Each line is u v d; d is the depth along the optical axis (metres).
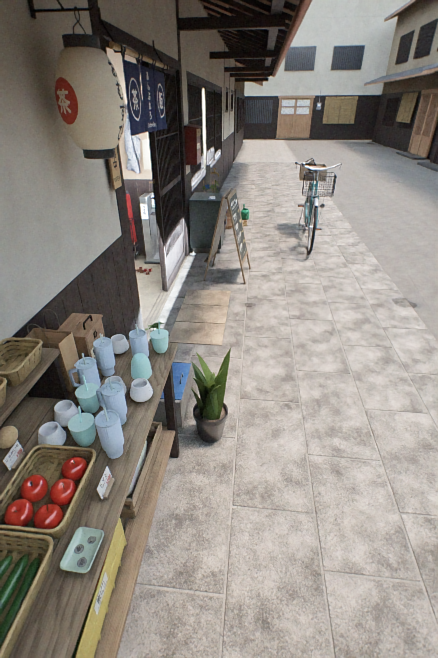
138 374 1.309
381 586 1.437
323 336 2.993
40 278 1.422
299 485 1.820
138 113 2.220
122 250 2.288
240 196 7.639
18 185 1.261
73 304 1.692
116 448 1.070
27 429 1.203
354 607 1.377
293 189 8.252
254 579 1.460
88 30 1.703
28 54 1.278
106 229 2.032
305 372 2.591
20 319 1.311
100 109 1.330
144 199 4.016
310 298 3.585
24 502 0.916
